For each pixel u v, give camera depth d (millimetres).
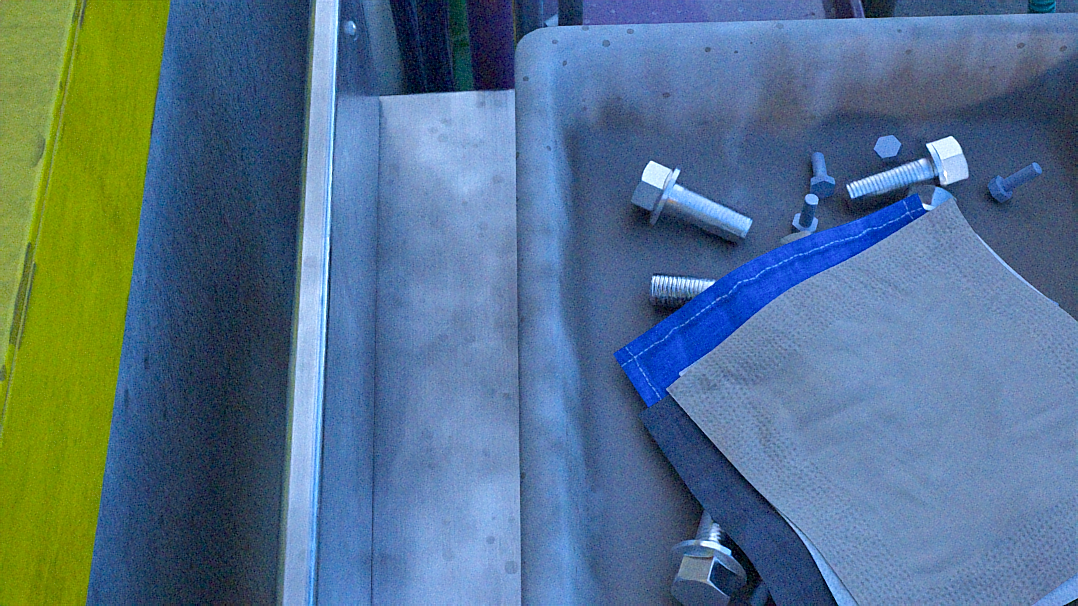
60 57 399
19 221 365
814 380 530
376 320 609
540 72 594
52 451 371
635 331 582
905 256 572
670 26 608
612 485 542
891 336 540
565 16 825
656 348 562
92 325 411
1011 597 485
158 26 508
